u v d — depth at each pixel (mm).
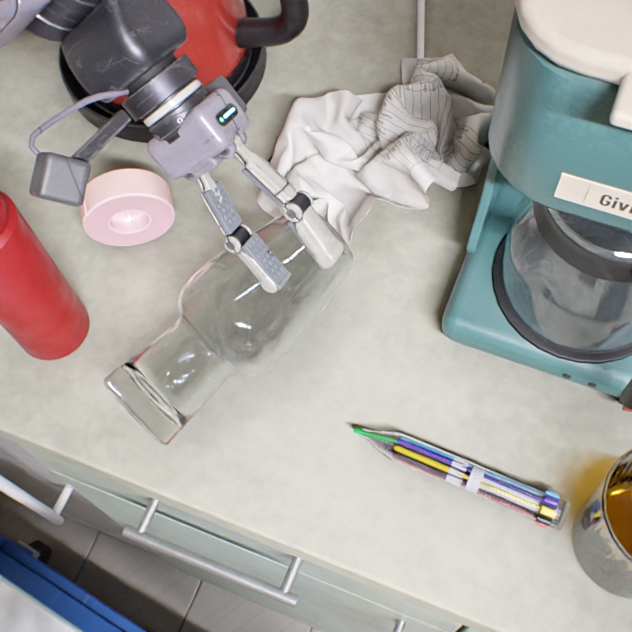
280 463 595
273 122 725
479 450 593
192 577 1438
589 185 411
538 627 541
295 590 912
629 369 574
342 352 630
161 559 1453
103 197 618
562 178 415
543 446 592
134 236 665
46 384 628
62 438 609
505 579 555
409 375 619
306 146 695
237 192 695
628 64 340
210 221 684
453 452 593
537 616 544
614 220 429
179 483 591
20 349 641
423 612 676
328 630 1234
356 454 595
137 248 676
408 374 620
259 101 735
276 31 676
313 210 489
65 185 429
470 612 547
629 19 348
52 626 667
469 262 618
